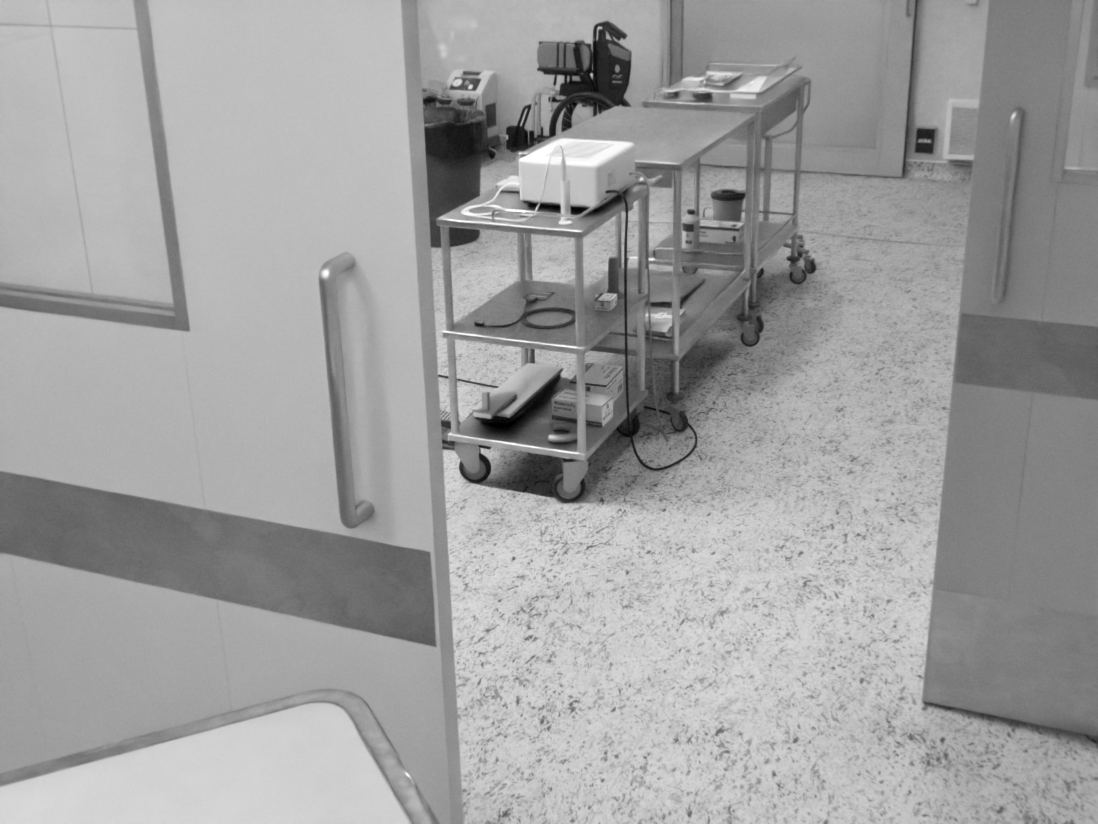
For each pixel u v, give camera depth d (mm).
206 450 1935
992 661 2965
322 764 1299
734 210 5814
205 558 2011
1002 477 2809
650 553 3757
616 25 8264
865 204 7328
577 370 3885
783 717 3038
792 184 7797
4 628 2253
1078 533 2788
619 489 4137
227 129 1726
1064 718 2946
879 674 3186
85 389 1985
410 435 1785
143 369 1927
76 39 1839
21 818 1236
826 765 2876
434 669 1915
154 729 2196
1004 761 2875
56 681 2249
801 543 3792
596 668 3236
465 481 4214
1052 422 2727
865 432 4495
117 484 2029
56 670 2239
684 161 4231
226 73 1696
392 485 1827
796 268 5988
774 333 5426
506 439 4084
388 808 1237
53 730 2299
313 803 1246
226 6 1662
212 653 2080
